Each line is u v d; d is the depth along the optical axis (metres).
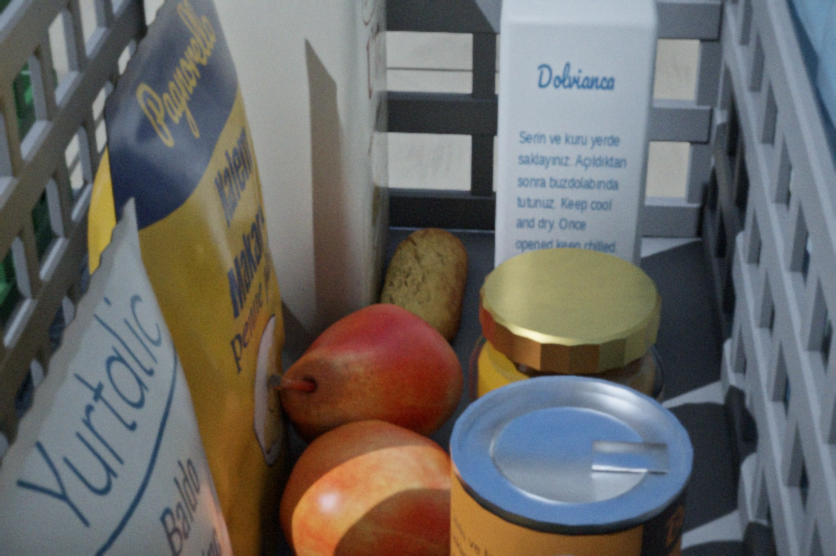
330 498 0.573
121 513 0.397
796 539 0.519
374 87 0.713
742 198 0.705
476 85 0.799
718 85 0.789
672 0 0.768
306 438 0.650
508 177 0.645
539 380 0.539
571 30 0.610
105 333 0.426
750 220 0.656
